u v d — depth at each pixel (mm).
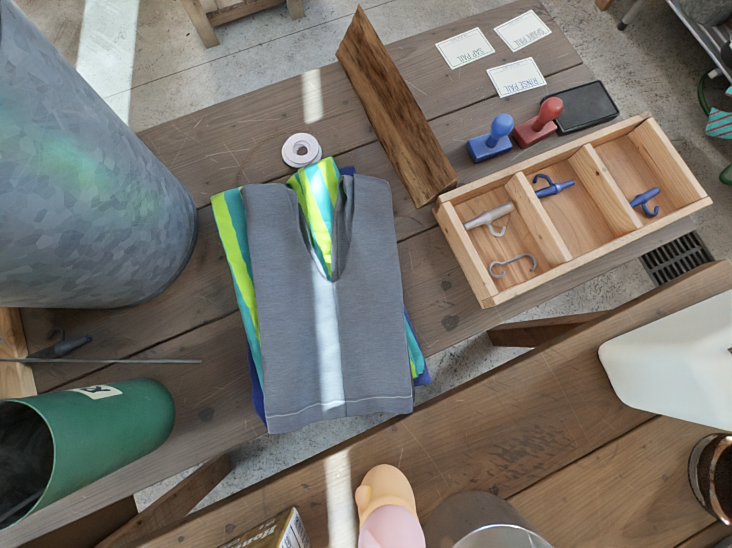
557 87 541
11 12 210
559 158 477
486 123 523
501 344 1078
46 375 425
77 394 309
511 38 560
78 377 429
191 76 1371
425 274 466
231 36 1421
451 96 533
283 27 1437
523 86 539
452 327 451
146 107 1334
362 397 415
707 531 375
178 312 447
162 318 445
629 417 401
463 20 568
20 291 278
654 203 489
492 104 531
